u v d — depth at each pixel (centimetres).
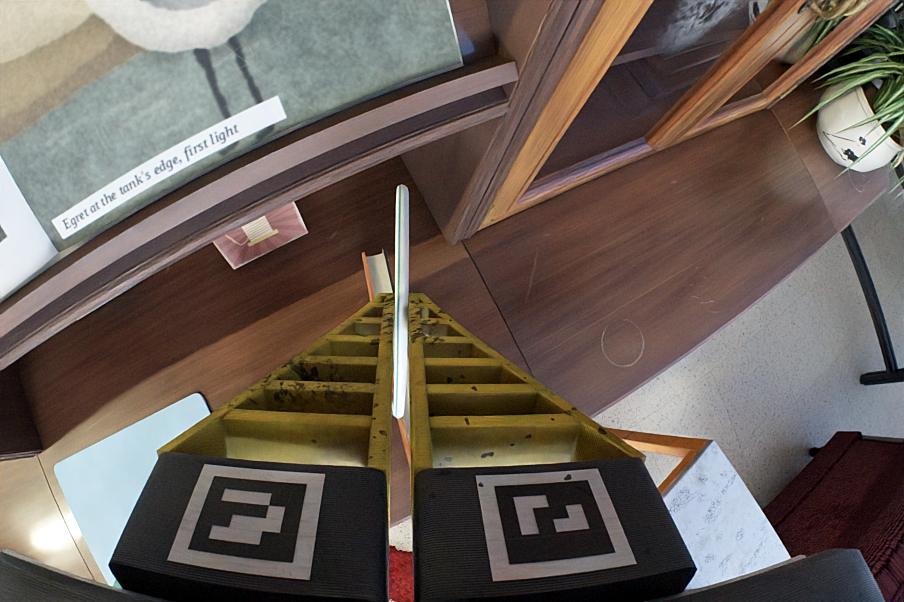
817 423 152.2
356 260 60.0
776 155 70.8
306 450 7.9
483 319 60.2
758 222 67.5
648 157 67.0
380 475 6.7
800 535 105.1
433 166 51.7
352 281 59.5
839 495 107.3
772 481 146.2
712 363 151.4
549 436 8.1
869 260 170.2
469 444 8.0
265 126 23.8
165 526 5.2
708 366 151.1
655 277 63.6
